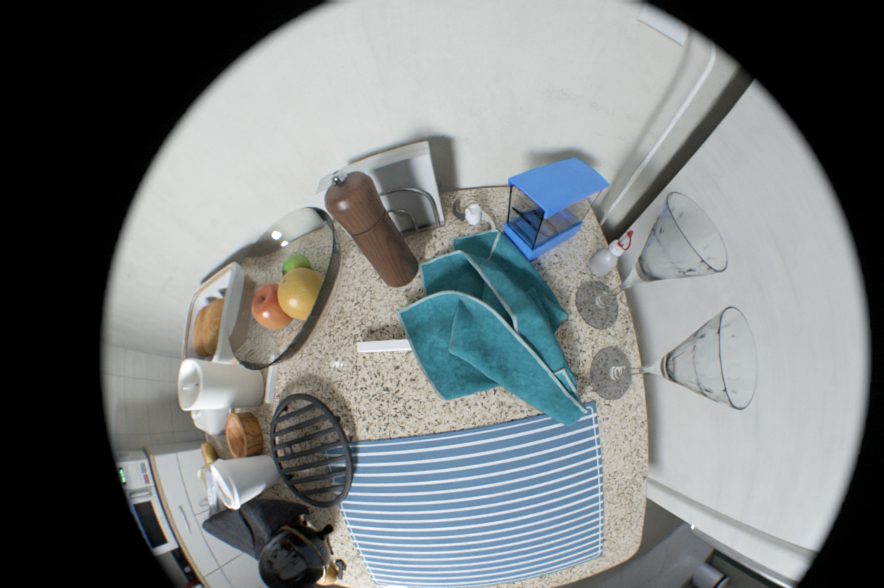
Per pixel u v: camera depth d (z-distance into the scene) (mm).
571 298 284
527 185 180
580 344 277
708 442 217
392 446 254
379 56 64
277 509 190
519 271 277
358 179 121
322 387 262
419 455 253
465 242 289
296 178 182
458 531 240
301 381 262
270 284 212
